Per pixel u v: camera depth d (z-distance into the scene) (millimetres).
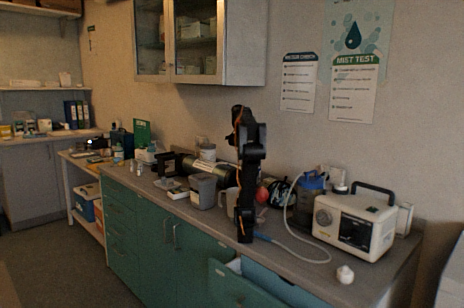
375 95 1218
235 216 1058
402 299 1092
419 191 1158
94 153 2725
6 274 2235
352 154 1326
